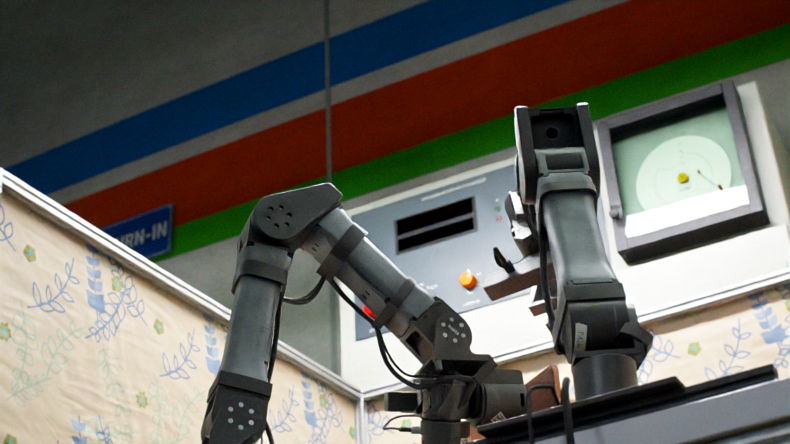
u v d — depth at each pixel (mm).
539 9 3936
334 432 2283
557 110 1426
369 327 2651
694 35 3596
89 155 4725
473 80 3938
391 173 3932
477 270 2580
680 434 975
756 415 947
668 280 2290
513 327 2412
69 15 5233
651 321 2134
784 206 2300
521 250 1660
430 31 4126
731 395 966
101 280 1818
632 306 1170
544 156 1368
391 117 4039
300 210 1489
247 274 1437
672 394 1007
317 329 3801
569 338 1166
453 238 2647
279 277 1446
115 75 4872
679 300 2110
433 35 4111
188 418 1904
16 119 5084
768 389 951
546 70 3811
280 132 4259
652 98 3572
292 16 4502
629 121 2487
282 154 4207
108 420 1734
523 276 1594
